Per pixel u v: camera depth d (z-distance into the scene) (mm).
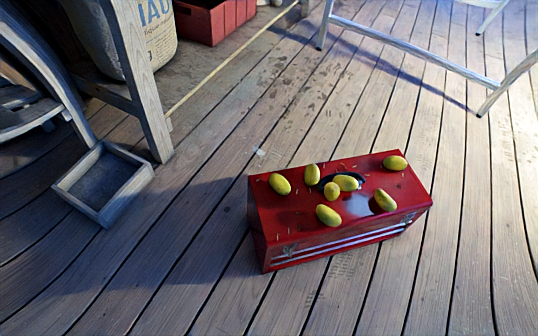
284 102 1381
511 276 976
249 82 1440
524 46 2128
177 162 1102
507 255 1024
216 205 1017
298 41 1727
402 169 875
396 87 1566
